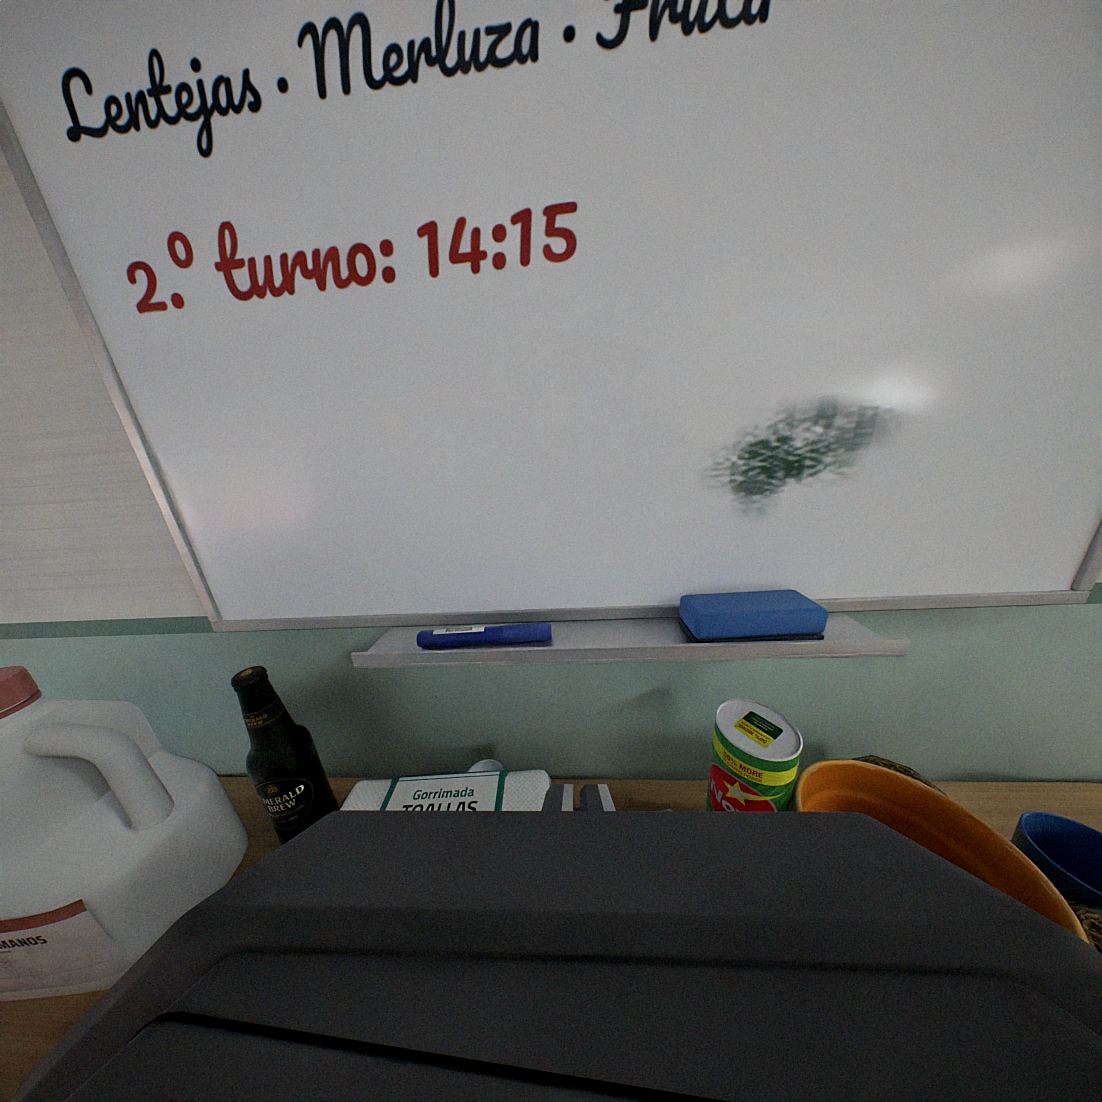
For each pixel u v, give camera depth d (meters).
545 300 0.266
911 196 0.233
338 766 0.472
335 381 0.295
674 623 0.332
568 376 0.282
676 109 0.226
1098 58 0.207
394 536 0.338
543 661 0.290
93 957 0.270
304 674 0.423
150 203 0.262
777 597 0.299
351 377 0.293
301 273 0.270
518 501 0.318
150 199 0.261
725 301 0.258
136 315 0.288
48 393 0.331
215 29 0.228
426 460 0.312
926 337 0.258
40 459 0.354
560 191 0.244
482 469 0.311
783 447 0.289
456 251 0.259
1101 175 0.223
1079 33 0.204
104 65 0.238
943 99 0.217
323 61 0.229
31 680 0.276
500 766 0.407
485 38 0.221
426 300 0.271
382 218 0.255
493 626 0.319
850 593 0.326
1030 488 0.287
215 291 0.278
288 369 0.294
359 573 0.354
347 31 0.224
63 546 0.386
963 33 0.207
